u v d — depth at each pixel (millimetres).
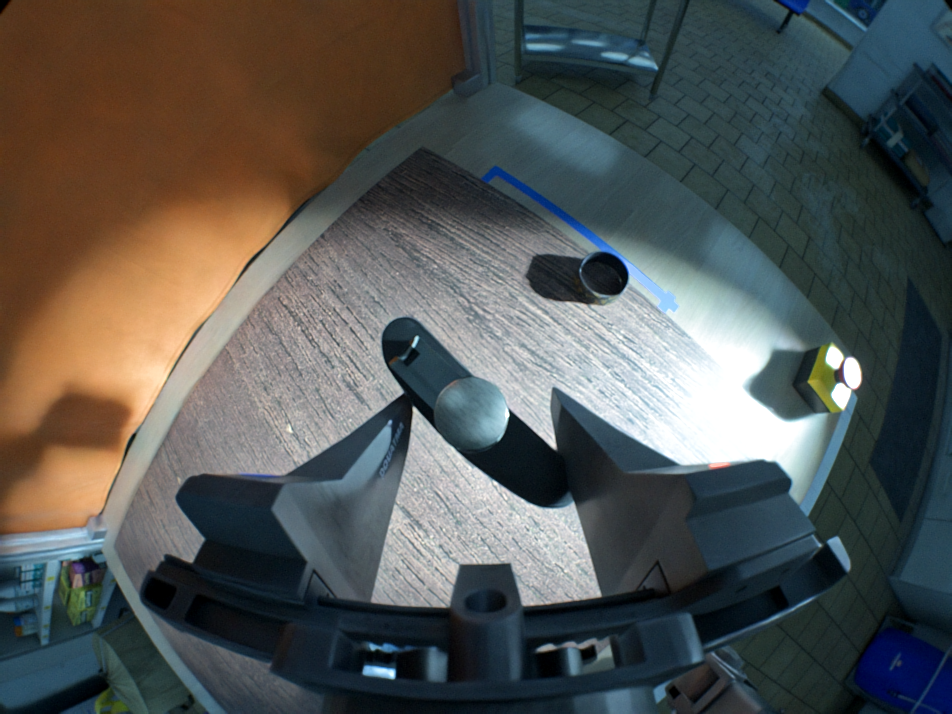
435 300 394
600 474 83
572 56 1216
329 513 65
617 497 74
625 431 346
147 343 352
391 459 102
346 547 71
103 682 702
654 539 58
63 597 491
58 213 146
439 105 474
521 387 365
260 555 54
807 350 344
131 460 392
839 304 1028
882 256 1046
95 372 281
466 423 97
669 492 54
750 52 1472
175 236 303
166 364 404
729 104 1313
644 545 62
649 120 1292
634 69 1187
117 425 359
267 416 382
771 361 347
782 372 342
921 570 505
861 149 1220
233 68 214
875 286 1020
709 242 387
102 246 216
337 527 68
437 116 468
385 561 337
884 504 803
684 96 1331
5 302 124
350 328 396
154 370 385
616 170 419
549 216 409
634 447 81
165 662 578
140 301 308
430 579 330
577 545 326
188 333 415
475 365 374
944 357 861
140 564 350
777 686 698
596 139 435
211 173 291
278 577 50
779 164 1204
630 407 351
